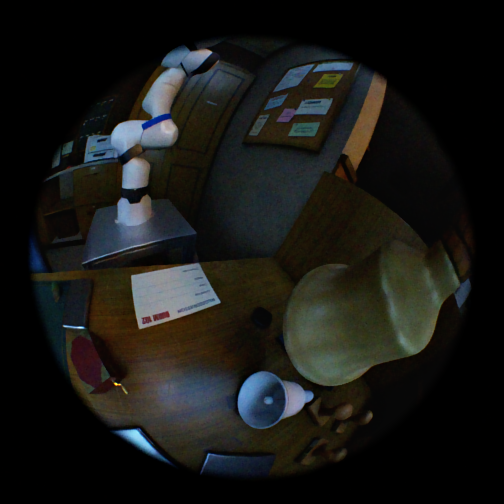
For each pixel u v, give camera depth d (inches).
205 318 7.24
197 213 51.78
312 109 8.34
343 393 4.65
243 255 24.25
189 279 8.84
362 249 7.98
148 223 15.17
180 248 51.21
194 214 48.83
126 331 4.03
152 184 31.01
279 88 10.31
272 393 4.47
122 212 11.47
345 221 8.96
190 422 1.98
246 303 9.44
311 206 11.46
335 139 8.53
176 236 15.88
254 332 7.79
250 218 21.96
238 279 11.03
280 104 11.77
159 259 41.86
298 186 13.93
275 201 17.18
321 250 11.09
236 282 10.68
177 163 31.09
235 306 8.86
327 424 2.38
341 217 9.21
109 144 10.81
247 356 6.30
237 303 9.13
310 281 2.68
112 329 3.50
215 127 27.30
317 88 5.63
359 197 7.56
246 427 2.52
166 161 28.43
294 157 13.54
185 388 3.53
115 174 19.43
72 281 2.48
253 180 20.67
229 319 7.88
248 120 20.38
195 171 36.63
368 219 7.28
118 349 3.00
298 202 14.27
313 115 8.79
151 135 7.30
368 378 5.28
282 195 16.08
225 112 23.99
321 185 10.21
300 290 2.64
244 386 4.32
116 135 3.89
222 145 31.85
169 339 5.21
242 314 8.57
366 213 7.34
